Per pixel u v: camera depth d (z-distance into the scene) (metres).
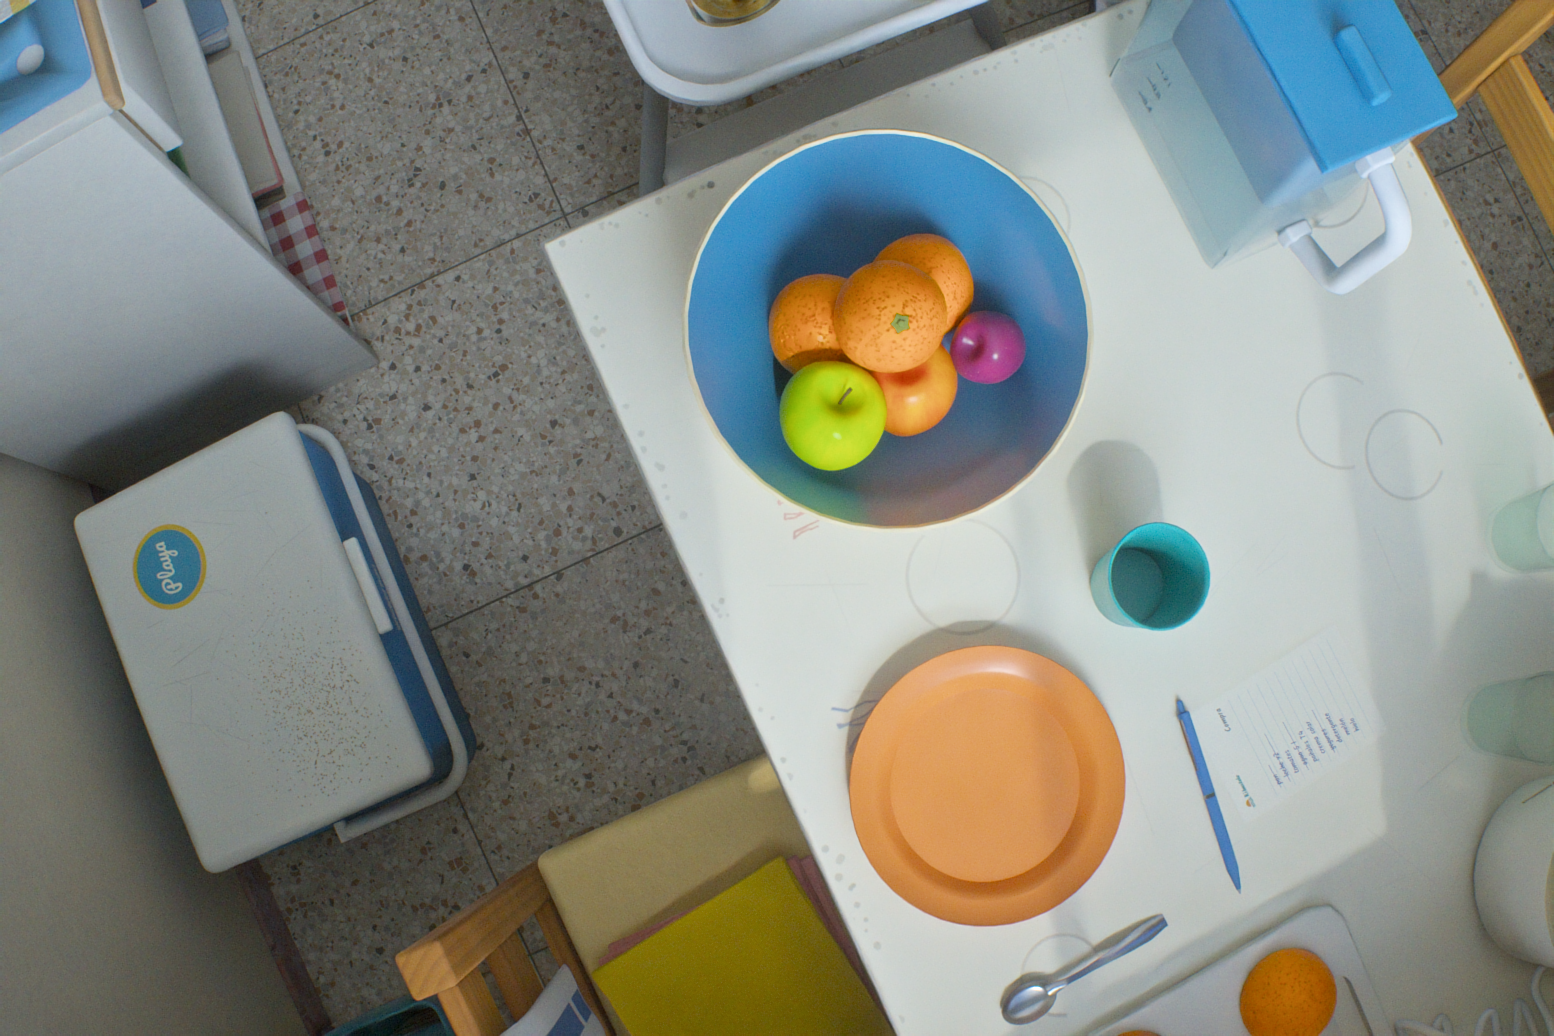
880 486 0.985
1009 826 0.998
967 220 1.004
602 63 1.836
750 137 1.508
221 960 1.490
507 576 1.761
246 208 1.399
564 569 1.763
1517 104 1.163
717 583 1.020
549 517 1.769
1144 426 1.035
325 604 1.418
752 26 1.080
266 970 1.600
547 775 1.734
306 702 1.407
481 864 1.721
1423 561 1.026
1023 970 0.991
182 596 1.417
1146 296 1.046
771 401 1.001
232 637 1.413
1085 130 1.060
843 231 1.018
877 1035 1.230
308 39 1.839
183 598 1.417
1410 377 1.041
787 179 0.979
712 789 1.279
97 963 1.212
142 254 1.200
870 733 0.989
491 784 1.732
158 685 1.407
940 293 0.928
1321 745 1.006
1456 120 1.841
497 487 1.773
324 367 1.706
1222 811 1.004
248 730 1.403
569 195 1.815
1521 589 1.024
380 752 1.402
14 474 1.485
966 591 1.021
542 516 1.769
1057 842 0.996
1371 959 0.992
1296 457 1.033
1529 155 1.180
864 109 1.060
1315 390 1.039
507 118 1.826
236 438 1.437
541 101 1.829
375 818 1.491
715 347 0.978
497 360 1.790
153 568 1.420
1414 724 1.012
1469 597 1.023
